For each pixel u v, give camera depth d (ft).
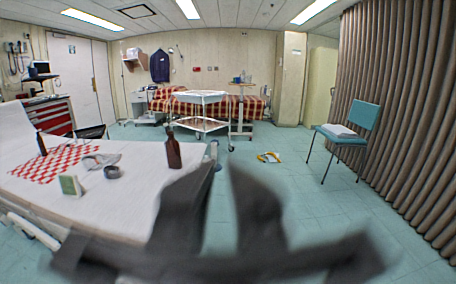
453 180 1.654
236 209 0.339
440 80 1.939
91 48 7.750
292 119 10.006
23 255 1.694
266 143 7.770
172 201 0.222
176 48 9.882
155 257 0.164
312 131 9.734
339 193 4.114
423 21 1.918
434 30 1.755
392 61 3.184
